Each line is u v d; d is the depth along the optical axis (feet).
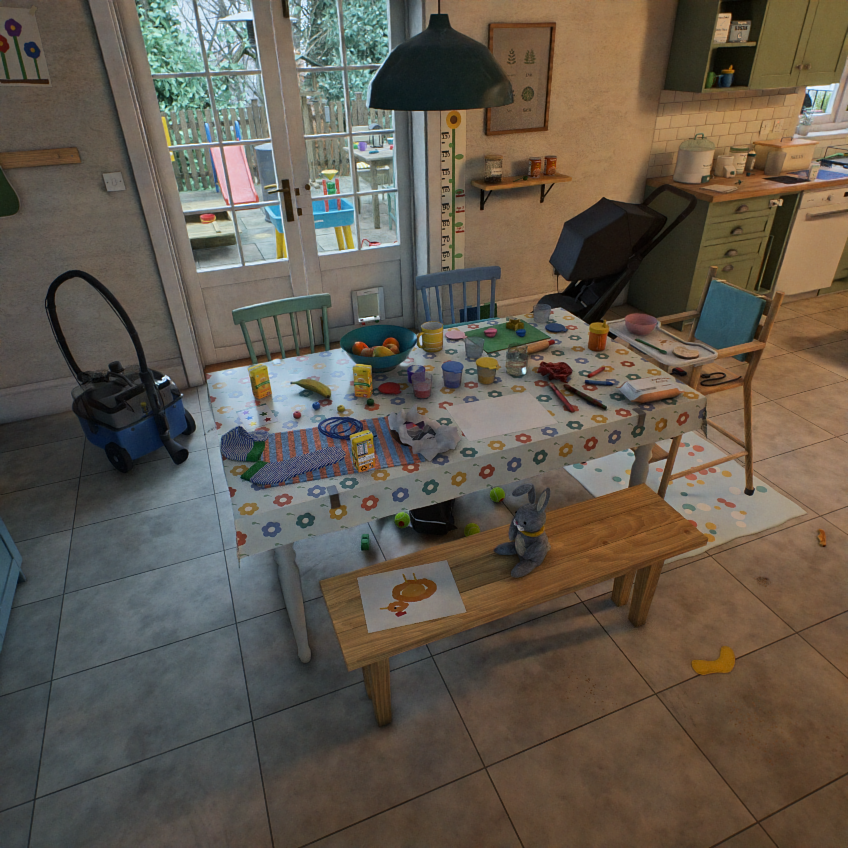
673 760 5.684
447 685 6.402
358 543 8.245
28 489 9.444
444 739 5.910
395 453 5.735
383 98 4.964
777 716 6.022
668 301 13.957
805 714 6.033
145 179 10.070
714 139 13.907
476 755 5.770
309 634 6.998
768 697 6.196
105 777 5.683
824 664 6.501
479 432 6.022
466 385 6.848
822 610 7.103
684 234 13.075
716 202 12.423
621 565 5.802
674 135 13.464
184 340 11.622
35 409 11.222
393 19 10.989
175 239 11.444
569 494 9.012
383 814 5.351
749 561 7.787
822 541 8.008
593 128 12.677
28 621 7.259
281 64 10.687
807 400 11.115
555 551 5.981
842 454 9.685
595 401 6.388
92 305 10.777
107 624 7.192
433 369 7.200
